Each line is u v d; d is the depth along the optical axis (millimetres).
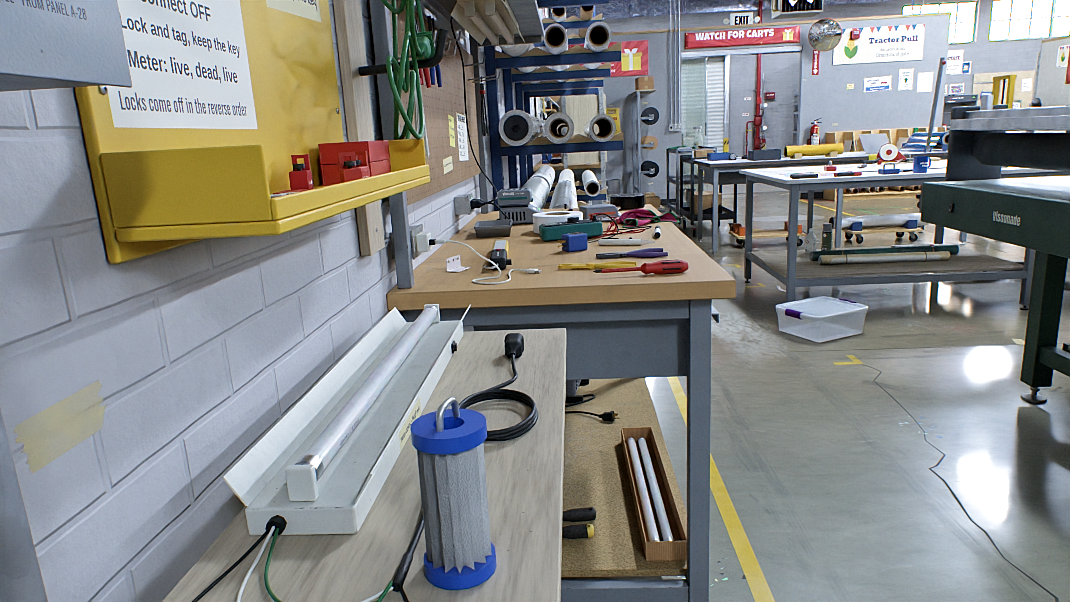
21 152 491
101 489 559
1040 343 2855
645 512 1818
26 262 492
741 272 5783
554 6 3995
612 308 1439
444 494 525
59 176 526
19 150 489
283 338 915
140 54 612
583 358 1516
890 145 5011
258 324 845
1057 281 2792
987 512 2138
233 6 786
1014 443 2571
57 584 509
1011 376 3219
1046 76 10550
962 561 1911
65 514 520
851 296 4816
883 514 2157
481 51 3124
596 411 2555
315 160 1020
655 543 1644
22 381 484
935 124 10603
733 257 6454
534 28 2451
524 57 3214
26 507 484
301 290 981
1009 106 8284
